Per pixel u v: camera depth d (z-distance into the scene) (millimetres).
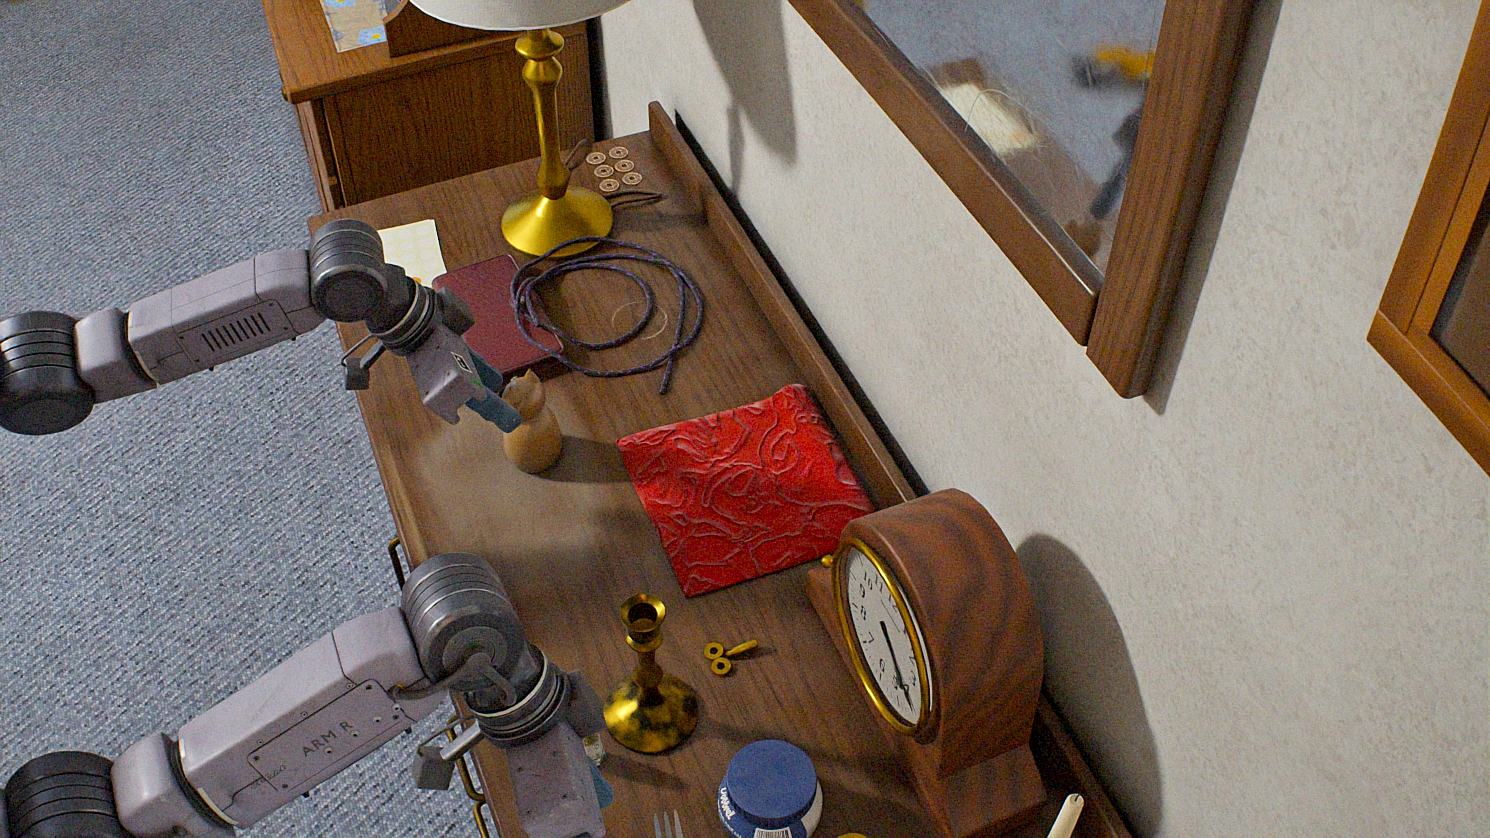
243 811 848
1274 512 831
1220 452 872
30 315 1158
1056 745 1150
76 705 2188
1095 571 1080
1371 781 791
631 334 1561
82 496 2509
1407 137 633
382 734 869
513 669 878
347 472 2555
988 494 1235
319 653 867
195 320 1171
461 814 2074
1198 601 944
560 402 1496
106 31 3699
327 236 1196
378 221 1712
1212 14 714
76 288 2925
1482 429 612
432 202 1737
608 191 1746
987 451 1213
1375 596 751
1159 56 772
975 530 1069
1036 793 1118
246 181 3178
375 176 2094
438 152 2110
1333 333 732
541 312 1563
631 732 1203
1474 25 539
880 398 1420
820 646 1280
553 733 908
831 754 1201
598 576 1337
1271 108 728
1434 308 624
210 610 2333
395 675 852
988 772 1116
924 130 1094
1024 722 1103
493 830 2056
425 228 1699
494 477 1423
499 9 1332
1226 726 946
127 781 834
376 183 2104
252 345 1209
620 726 1209
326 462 2572
